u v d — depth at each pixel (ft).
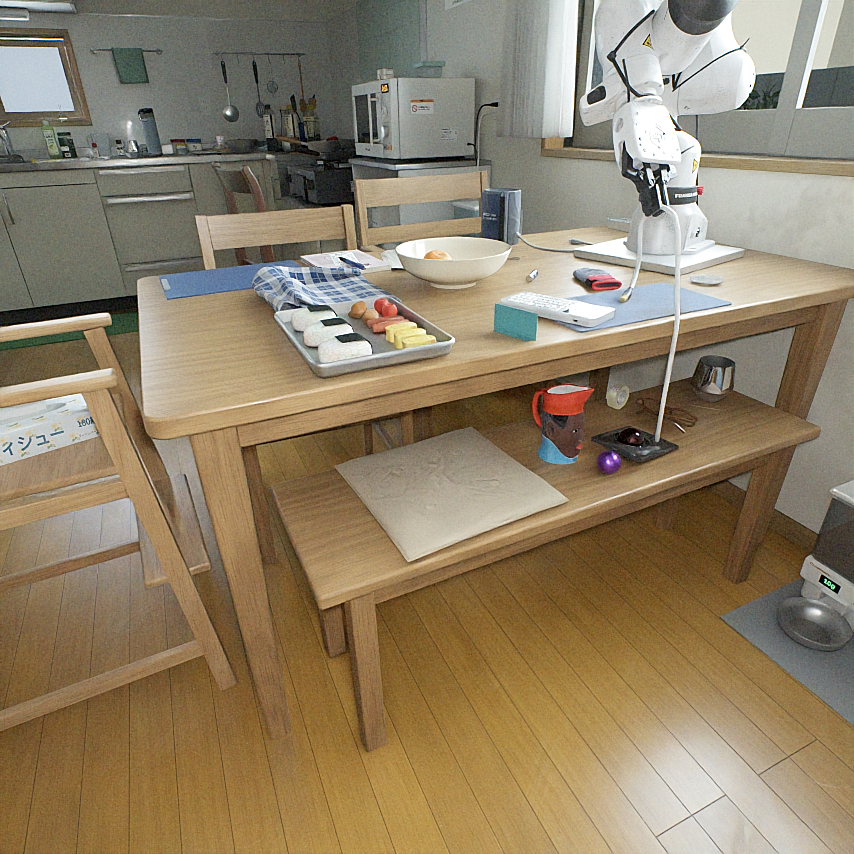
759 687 3.696
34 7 10.299
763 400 4.921
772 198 4.475
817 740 3.375
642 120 2.958
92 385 2.730
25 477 2.946
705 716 3.527
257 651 3.087
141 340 3.000
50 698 3.260
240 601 2.893
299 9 12.416
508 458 3.476
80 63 11.303
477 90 7.875
